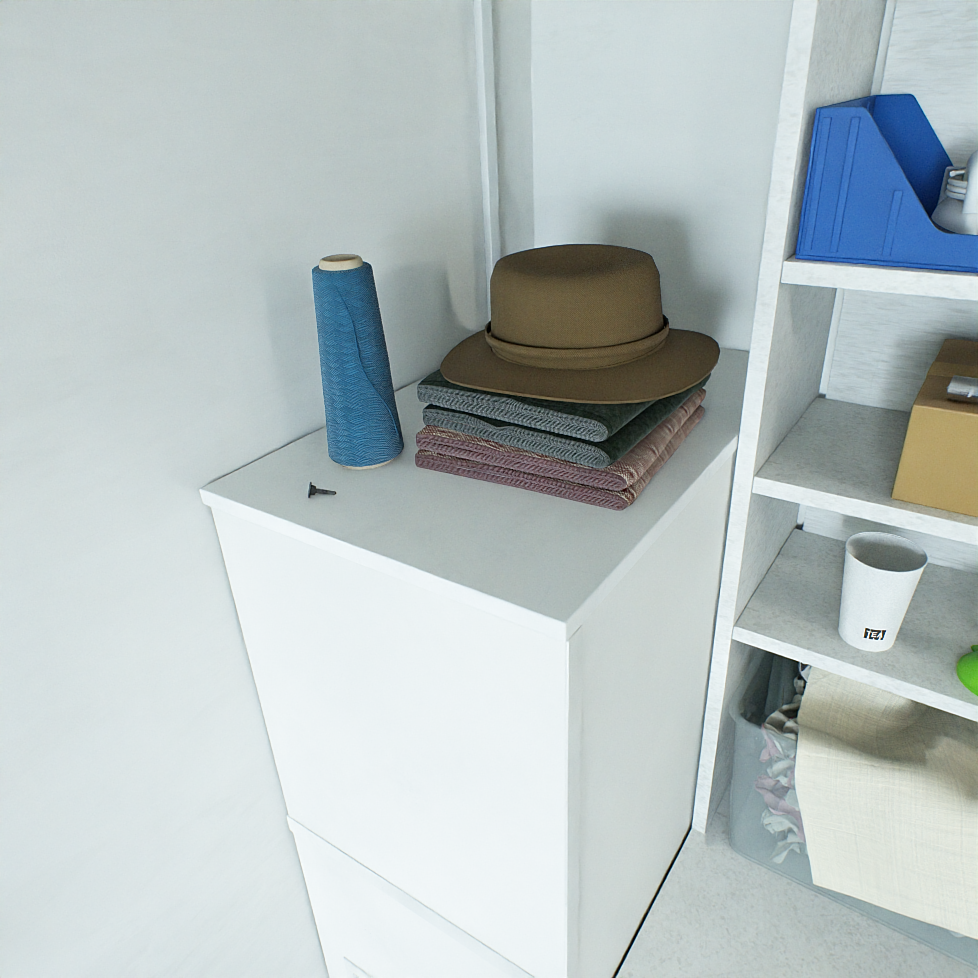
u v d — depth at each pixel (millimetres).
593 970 940
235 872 1041
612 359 772
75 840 818
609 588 663
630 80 1091
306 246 885
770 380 863
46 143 634
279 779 1071
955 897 917
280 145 823
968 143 890
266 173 817
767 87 999
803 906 1099
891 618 925
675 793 1087
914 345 1011
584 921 856
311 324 920
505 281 787
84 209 671
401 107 958
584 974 910
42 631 731
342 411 822
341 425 830
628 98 1103
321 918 1195
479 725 738
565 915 789
